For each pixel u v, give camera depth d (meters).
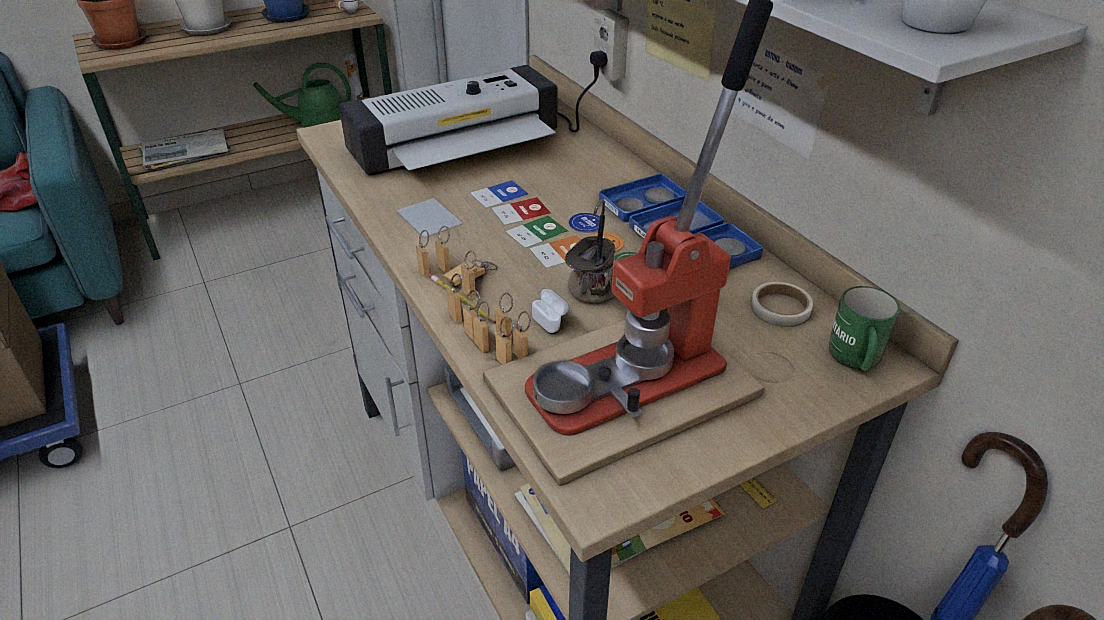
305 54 3.151
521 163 1.643
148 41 2.667
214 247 3.006
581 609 1.044
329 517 2.023
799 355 1.167
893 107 1.086
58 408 2.099
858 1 0.895
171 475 2.134
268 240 3.043
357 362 2.133
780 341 1.192
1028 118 0.926
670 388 1.070
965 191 1.028
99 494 2.085
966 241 1.049
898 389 1.110
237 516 2.027
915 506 1.281
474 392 1.113
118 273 2.507
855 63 1.120
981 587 1.129
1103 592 1.030
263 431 2.259
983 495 1.153
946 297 1.104
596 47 1.650
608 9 1.620
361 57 3.233
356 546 1.955
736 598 1.635
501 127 1.660
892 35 0.807
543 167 1.629
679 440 1.035
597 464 0.990
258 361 2.494
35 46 2.697
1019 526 1.068
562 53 1.853
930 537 1.273
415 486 2.101
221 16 2.729
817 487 1.494
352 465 2.159
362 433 2.251
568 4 1.762
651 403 1.064
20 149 2.572
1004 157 0.967
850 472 1.290
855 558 1.459
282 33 2.730
